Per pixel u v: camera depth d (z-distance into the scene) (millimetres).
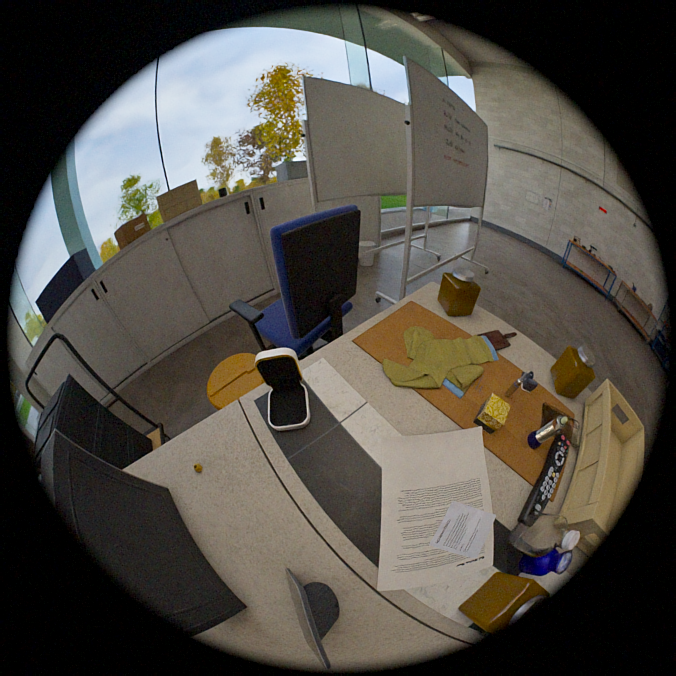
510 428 293
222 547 178
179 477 268
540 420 279
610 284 1710
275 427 348
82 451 79
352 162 1298
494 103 1604
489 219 4710
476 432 304
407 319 561
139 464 263
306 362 484
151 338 1423
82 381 847
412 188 984
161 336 1500
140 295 1174
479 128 928
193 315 1666
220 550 172
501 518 174
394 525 218
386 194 1641
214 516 223
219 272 1662
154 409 1160
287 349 357
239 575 140
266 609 91
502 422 264
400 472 285
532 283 2163
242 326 1829
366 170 1419
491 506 198
